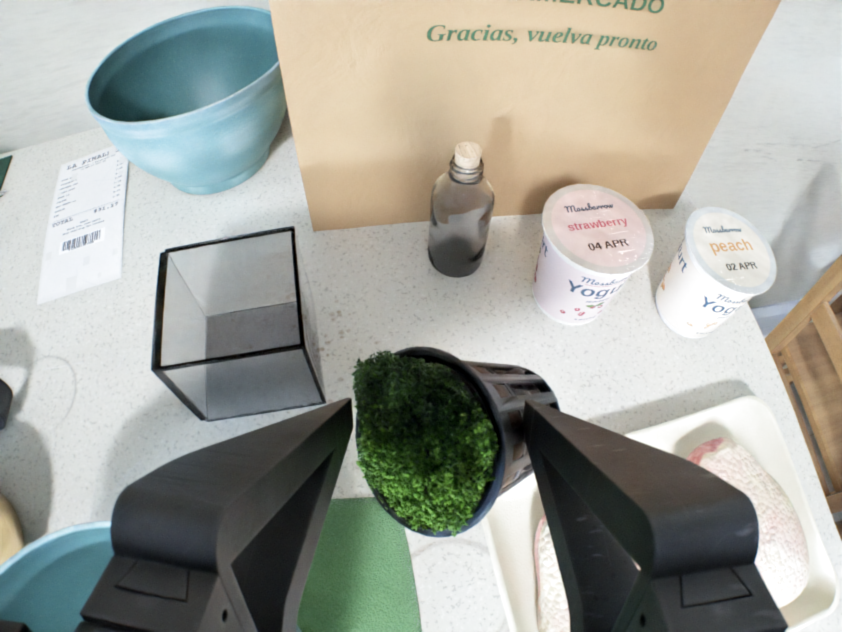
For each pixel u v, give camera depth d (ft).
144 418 0.979
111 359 1.042
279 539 0.349
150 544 0.221
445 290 1.159
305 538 0.351
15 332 1.064
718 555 0.213
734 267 0.922
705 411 0.948
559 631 0.721
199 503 0.234
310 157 1.027
